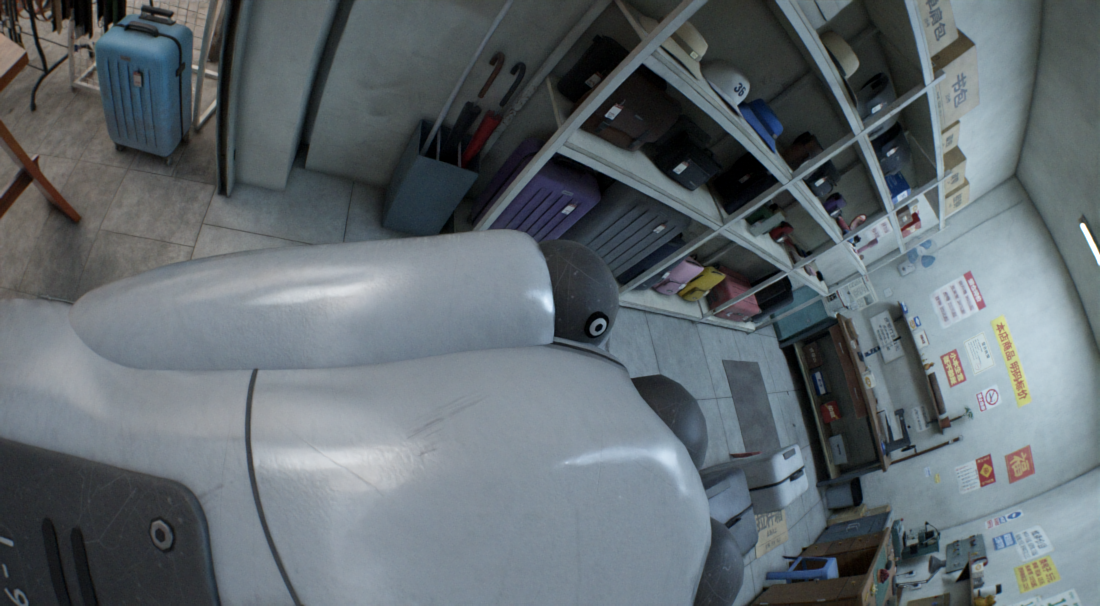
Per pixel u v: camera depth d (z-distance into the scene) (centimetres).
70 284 67.8
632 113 116.6
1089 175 88.4
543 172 135.9
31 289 55.2
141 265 89.5
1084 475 109.4
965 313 251.5
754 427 277.9
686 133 136.6
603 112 114.7
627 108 114.4
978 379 231.4
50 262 62.8
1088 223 106.3
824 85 130.3
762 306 308.5
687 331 272.8
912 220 198.5
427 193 147.9
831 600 145.7
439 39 111.4
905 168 199.3
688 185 151.5
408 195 146.7
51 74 64.5
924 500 250.4
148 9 62.6
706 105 104.4
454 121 144.9
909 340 299.9
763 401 305.1
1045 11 60.8
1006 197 214.3
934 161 142.8
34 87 53.1
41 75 54.5
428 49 114.0
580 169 150.3
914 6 64.3
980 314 237.8
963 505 214.2
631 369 218.6
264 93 96.6
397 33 105.6
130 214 90.3
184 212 106.2
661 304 247.6
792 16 75.4
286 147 118.8
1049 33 67.9
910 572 186.6
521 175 124.6
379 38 105.4
